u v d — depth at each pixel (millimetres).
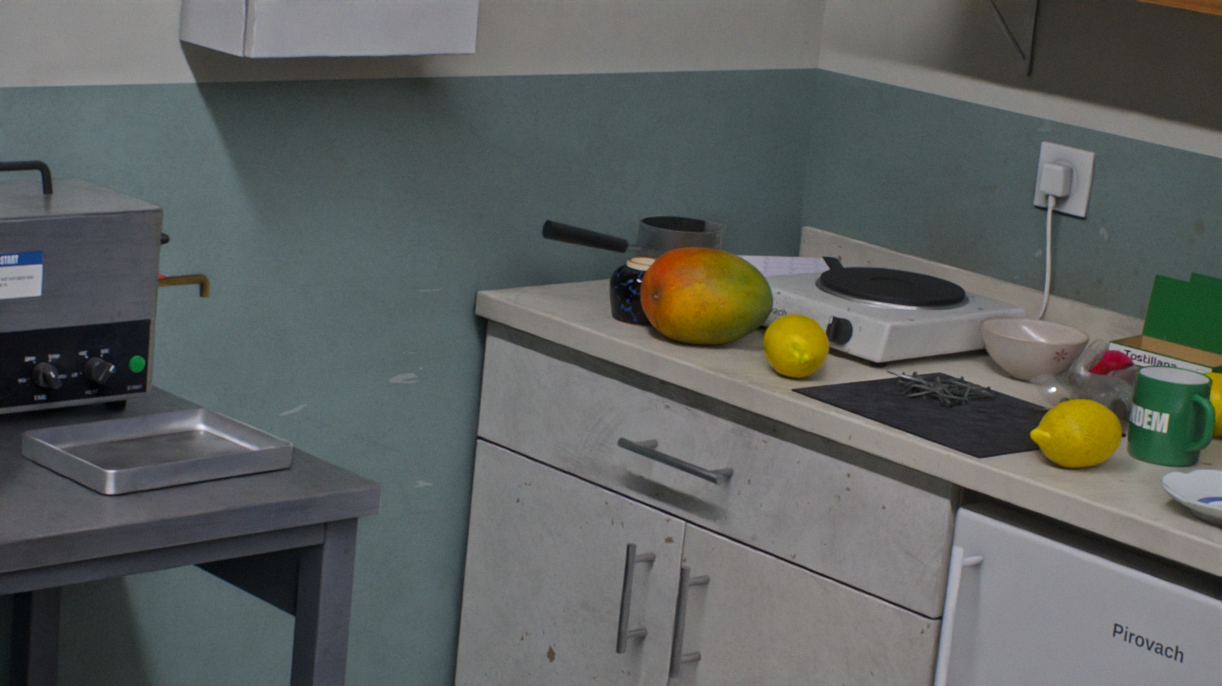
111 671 3270
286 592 2738
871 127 3778
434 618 3601
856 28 3784
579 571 3418
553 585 3456
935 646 3010
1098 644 2832
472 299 3513
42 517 2477
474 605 3576
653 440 3290
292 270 3309
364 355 3416
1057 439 2881
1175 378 3014
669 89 3659
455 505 3578
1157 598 2772
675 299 3251
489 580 3549
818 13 3817
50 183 2812
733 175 3779
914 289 3409
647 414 3302
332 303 3362
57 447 2679
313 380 3371
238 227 3241
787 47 3792
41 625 3111
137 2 3075
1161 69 3418
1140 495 2838
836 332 3289
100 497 2552
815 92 3849
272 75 3222
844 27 3800
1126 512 2770
